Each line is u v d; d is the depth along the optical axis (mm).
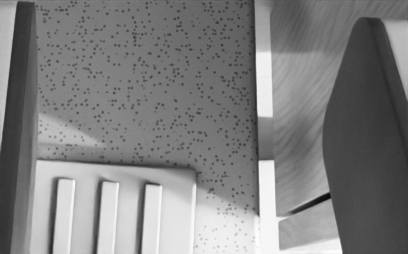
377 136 88
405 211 80
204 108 423
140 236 406
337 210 102
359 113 94
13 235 71
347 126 99
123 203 408
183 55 426
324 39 382
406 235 80
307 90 422
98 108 420
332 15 366
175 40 427
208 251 412
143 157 417
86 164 410
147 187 407
